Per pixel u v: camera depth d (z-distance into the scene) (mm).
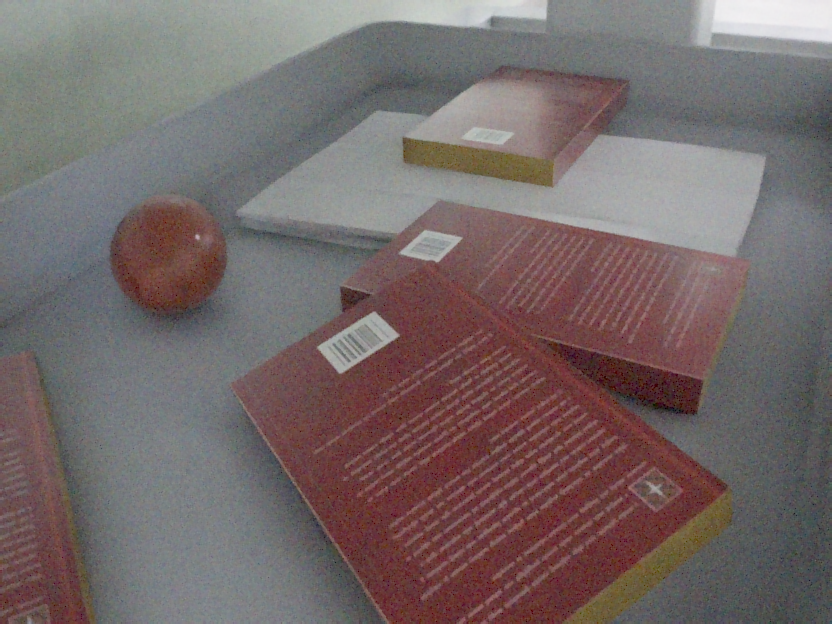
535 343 322
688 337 359
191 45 869
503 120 575
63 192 464
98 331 426
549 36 680
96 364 401
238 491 325
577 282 401
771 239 486
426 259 426
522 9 1037
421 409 312
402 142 558
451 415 306
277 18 994
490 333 333
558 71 692
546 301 388
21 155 707
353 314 367
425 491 283
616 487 263
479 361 323
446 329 342
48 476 307
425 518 275
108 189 494
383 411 317
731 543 294
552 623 236
